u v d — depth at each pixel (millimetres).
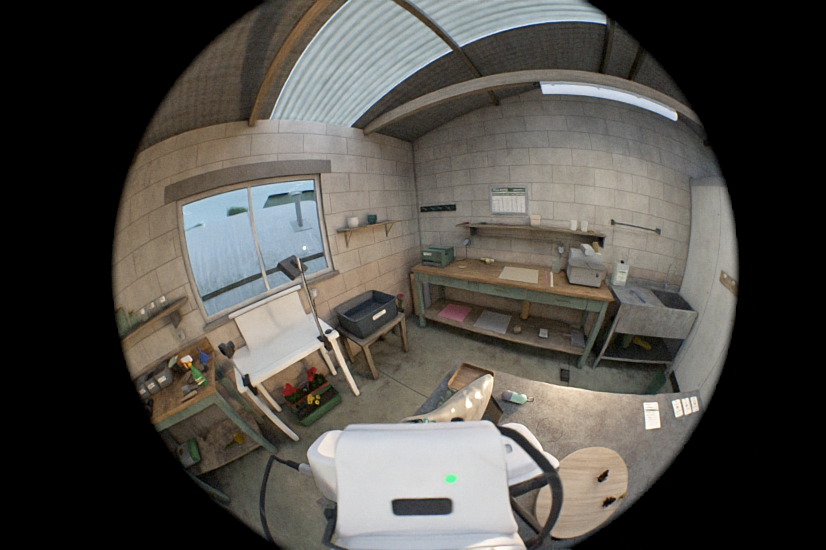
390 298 1996
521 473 68
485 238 2327
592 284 1326
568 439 343
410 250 2762
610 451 183
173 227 438
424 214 2741
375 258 2229
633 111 597
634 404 298
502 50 728
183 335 506
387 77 1019
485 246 2361
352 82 959
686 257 647
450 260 2395
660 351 828
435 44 700
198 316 675
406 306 2845
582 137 1215
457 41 668
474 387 279
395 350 2184
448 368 1845
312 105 1044
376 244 2213
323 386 1473
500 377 717
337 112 1294
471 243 2463
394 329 2452
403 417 1306
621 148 957
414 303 2877
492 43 664
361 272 2079
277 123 962
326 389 1445
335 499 56
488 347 2079
